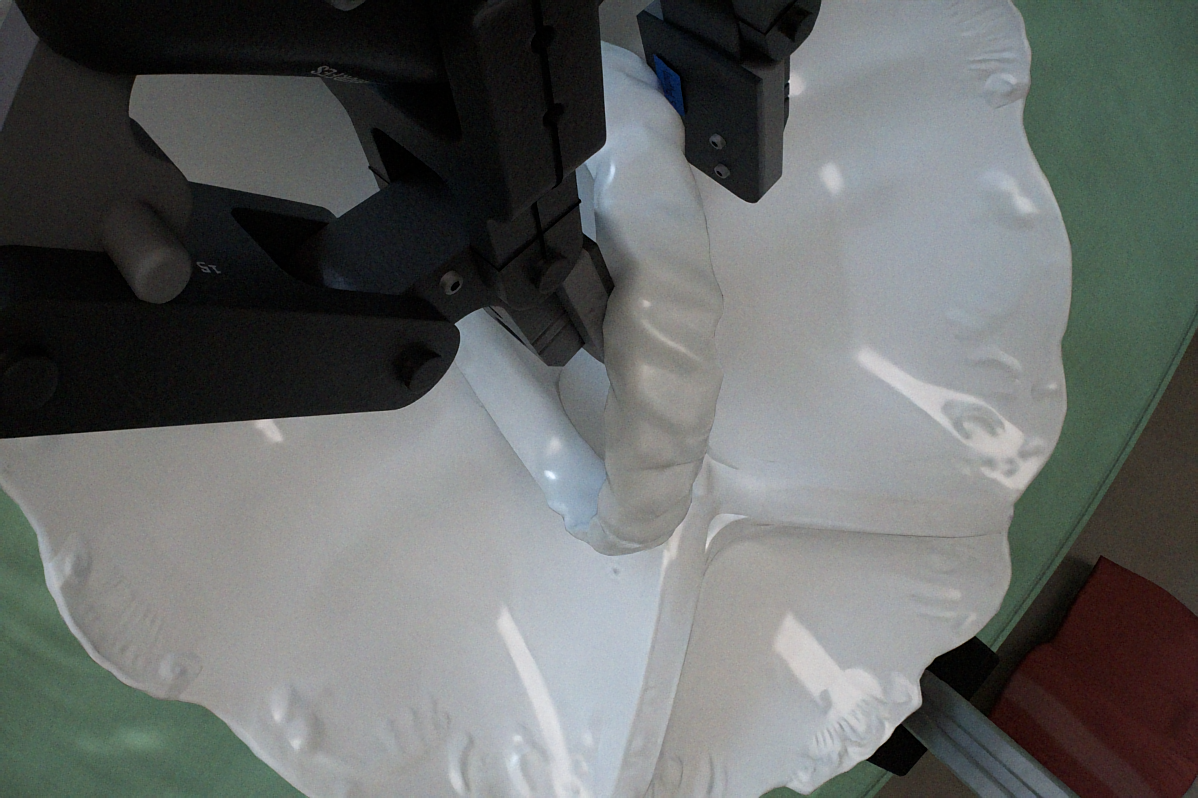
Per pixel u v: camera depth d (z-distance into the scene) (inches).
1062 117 9.23
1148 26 9.39
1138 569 34.02
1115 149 9.71
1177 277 10.93
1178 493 34.24
